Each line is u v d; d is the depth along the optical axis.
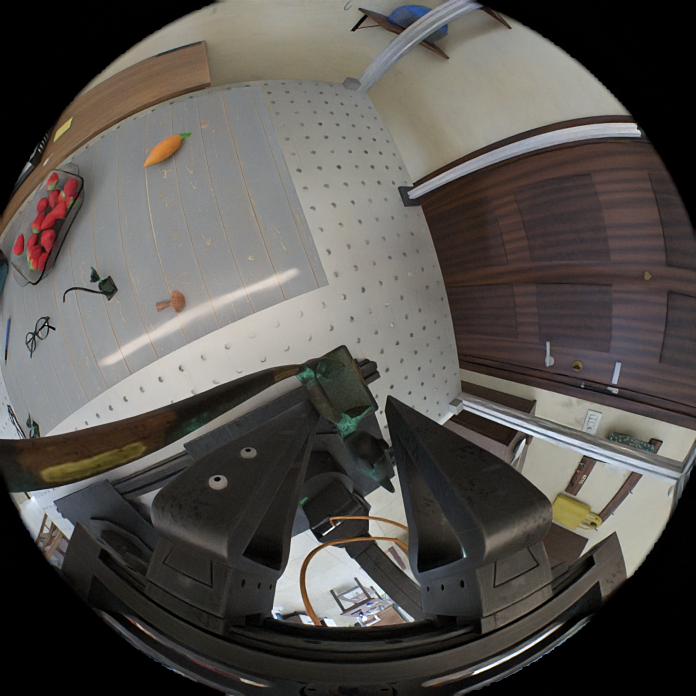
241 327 0.377
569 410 0.684
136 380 0.290
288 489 0.064
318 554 1.551
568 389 0.665
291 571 1.443
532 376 0.847
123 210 0.221
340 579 1.792
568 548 0.501
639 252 0.204
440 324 0.606
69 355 0.198
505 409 0.535
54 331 0.169
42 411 0.138
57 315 0.171
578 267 0.482
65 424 0.186
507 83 0.233
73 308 0.196
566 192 0.378
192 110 0.217
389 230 0.489
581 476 0.601
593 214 0.325
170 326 0.313
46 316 0.149
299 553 1.451
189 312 0.327
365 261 0.472
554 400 0.761
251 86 0.256
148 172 0.225
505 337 0.934
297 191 0.380
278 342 0.412
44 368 0.151
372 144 0.434
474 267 0.930
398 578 0.191
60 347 0.182
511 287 0.800
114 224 0.218
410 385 0.581
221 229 0.329
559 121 0.205
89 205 0.167
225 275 0.347
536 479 0.942
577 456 0.645
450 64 0.314
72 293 0.190
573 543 0.502
